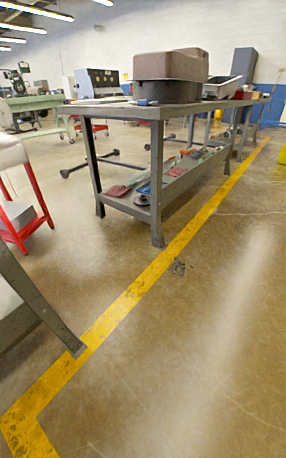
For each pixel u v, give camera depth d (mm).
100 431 547
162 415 581
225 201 1727
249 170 2376
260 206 1659
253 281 1020
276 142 3756
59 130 3468
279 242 1272
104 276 1069
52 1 7564
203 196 1801
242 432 537
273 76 4975
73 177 2216
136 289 1000
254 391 624
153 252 1219
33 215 1268
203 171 1570
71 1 7292
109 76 1744
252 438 523
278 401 594
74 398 617
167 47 6224
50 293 973
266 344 753
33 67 11174
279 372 666
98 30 7343
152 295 970
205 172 1691
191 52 796
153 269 1108
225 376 668
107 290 995
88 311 897
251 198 1776
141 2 5865
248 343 761
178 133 4207
